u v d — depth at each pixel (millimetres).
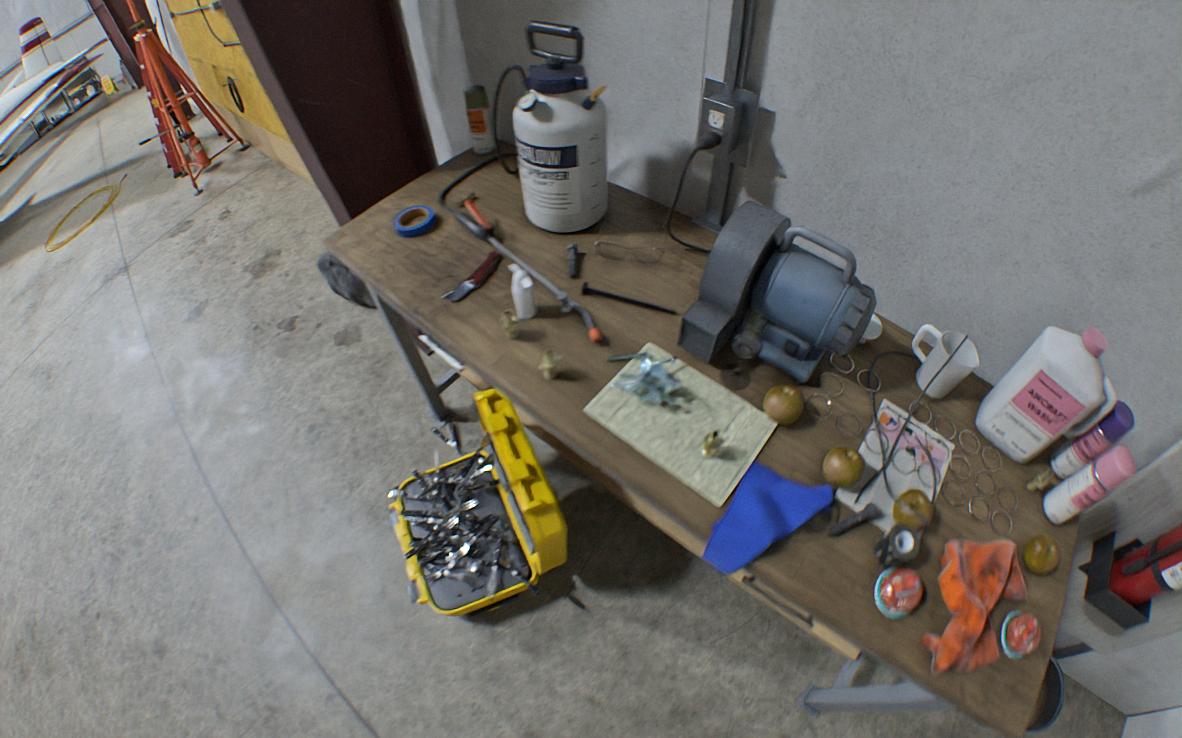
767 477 727
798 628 1350
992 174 606
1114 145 410
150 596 1414
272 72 995
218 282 2539
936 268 794
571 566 1536
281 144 3027
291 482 1743
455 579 1392
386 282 1046
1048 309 648
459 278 1037
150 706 1142
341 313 2288
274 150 3259
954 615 534
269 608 1434
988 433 721
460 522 1498
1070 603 861
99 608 1347
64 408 2011
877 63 634
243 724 1167
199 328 2310
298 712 1218
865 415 785
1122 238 470
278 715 1204
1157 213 398
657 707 1246
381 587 1500
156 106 3108
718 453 760
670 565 1519
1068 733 891
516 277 879
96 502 1655
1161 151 348
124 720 1082
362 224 1191
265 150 3464
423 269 1063
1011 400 651
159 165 3931
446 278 1040
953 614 533
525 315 948
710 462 751
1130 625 567
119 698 1132
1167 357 476
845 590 612
